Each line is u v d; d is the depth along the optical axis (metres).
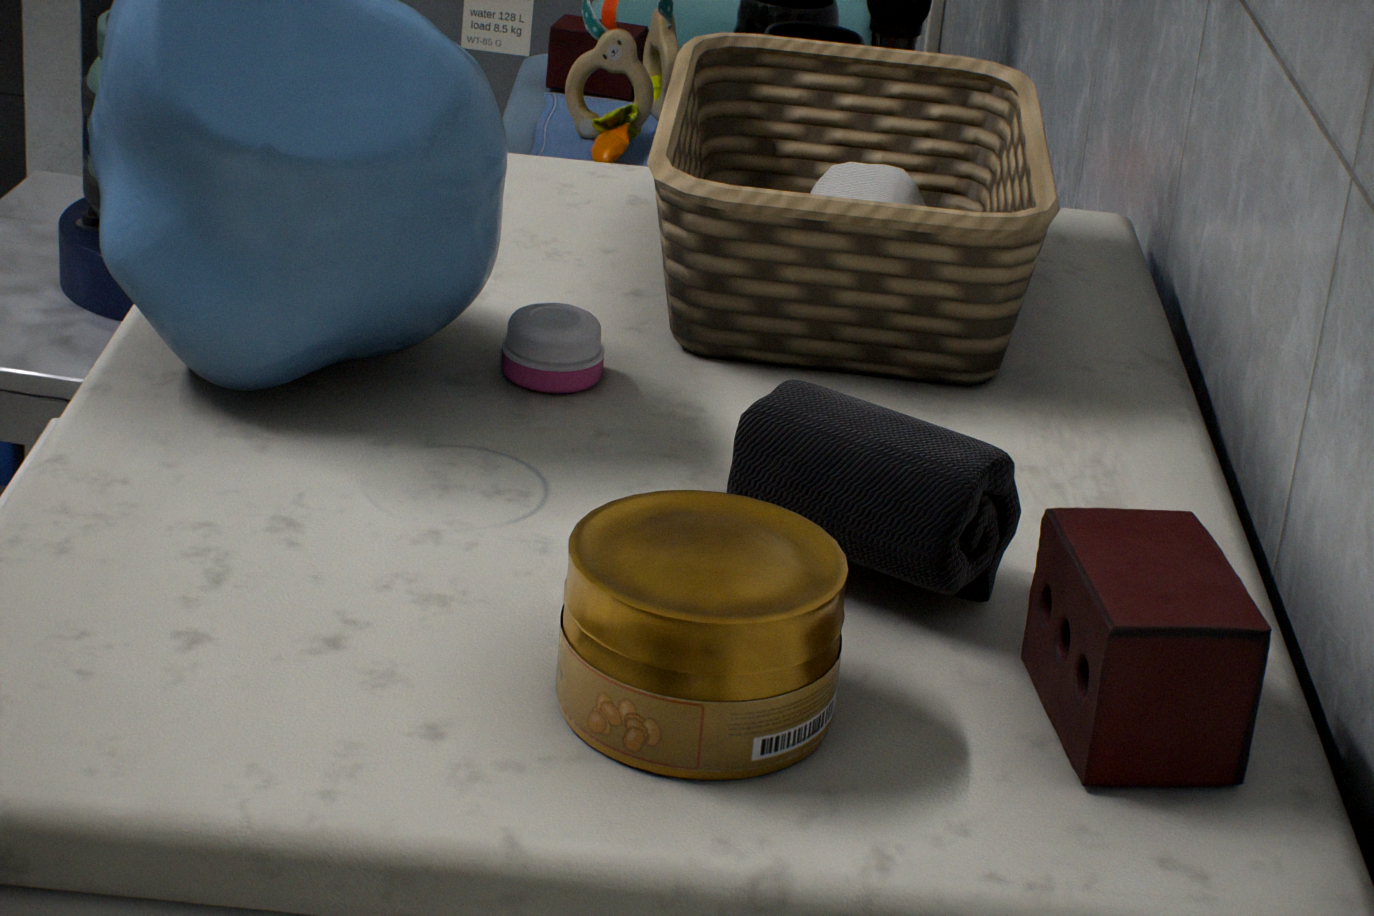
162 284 0.883
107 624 0.764
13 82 3.390
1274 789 0.738
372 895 0.680
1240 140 1.028
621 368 0.978
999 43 1.965
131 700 0.726
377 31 0.846
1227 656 0.715
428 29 0.849
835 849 0.689
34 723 0.710
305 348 0.894
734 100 1.152
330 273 0.882
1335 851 0.710
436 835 0.679
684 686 0.701
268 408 0.915
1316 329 0.873
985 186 1.145
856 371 0.991
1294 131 0.933
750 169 1.160
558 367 0.943
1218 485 0.931
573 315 0.959
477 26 2.667
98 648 0.751
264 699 0.733
